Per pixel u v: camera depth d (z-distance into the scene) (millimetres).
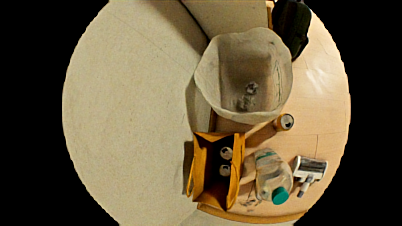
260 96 411
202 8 219
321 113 223
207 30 333
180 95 266
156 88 192
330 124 175
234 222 218
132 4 70
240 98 457
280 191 78
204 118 398
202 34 355
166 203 180
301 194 134
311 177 146
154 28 152
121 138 118
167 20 177
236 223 208
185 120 289
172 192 213
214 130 474
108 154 89
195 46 315
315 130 231
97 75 73
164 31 181
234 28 298
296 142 277
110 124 101
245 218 230
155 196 156
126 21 85
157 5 128
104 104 92
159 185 178
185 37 259
